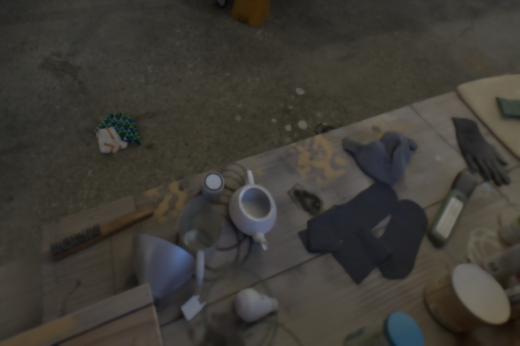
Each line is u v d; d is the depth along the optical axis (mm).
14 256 1638
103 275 802
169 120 2277
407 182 1012
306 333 737
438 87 2611
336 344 725
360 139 1120
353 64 2769
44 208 1813
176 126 2243
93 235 845
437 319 756
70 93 2417
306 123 2304
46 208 1813
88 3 3268
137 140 2110
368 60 2813
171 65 2674
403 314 580
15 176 1939
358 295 793
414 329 565
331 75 2663
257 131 2239
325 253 872
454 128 1169
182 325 738
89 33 2929
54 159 2029
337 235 886
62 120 2241
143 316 305
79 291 777
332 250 854
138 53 2763
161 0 3359
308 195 969
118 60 2692
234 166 1028
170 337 722
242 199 943
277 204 946
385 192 983
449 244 886
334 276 820
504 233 886
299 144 1096
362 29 3133
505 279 830
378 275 826
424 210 950
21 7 3174
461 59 2870
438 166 1056
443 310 734
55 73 2558
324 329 743
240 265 830
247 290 750
